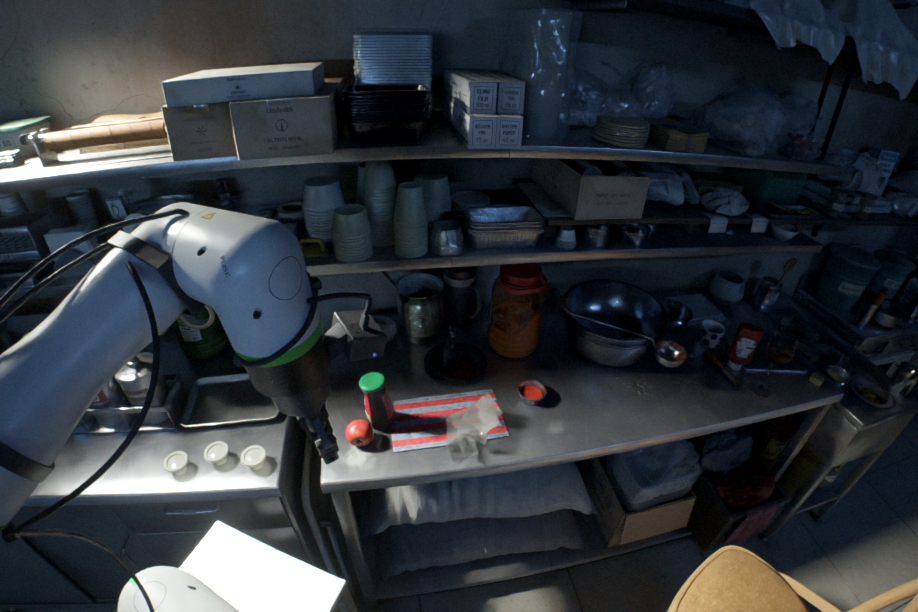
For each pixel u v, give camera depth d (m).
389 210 1.105
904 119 1.541
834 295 1.794
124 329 0.389
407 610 1.475
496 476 1.402
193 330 1.254
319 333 0.478
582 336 1.326
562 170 1.159
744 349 1.333
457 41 1.153
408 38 0.974
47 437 0.331
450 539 1.467
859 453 1.383
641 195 1.119
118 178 0.841
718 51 1.277
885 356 1.830
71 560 1.122
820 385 1.317
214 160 0.870
